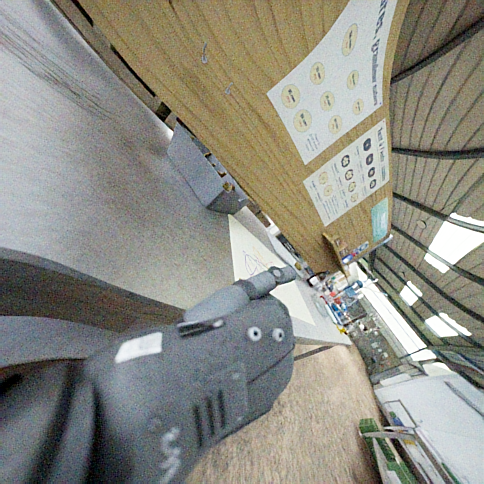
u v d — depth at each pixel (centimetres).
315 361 234.8
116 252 10.5
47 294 10.4
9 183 7.1
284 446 87.0
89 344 39.3
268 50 37.2
